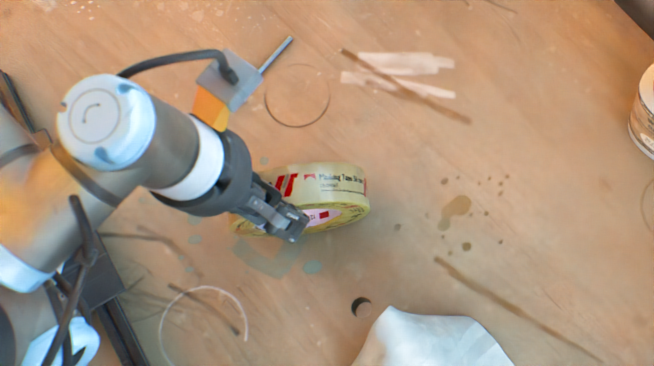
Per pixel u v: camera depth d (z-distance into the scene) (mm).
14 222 859
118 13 1280
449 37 1272
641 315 1207
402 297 1213
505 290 1214
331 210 1193
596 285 1214
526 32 1273
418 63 1266
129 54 1270
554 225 1228
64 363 921
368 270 1219
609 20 1276
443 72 1264
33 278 875
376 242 1225
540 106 1255
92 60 1269
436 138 1249
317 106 1257
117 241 1227
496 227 1228
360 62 1266
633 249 1222
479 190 1236
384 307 1211
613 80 1261
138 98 850
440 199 1234
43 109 1258
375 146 1247
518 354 1200
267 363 1199
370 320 1208
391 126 1252
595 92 1258
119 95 846
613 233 1226
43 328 990
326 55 1269
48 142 1221
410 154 1245
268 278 1218
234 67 961
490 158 1244
